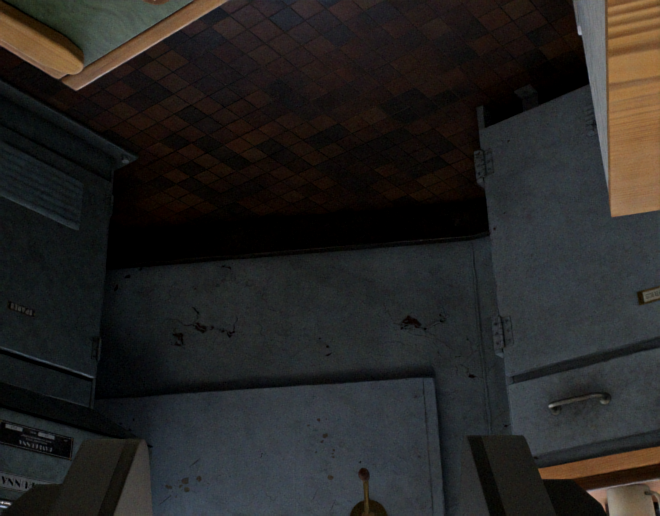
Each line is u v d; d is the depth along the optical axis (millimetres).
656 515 1985
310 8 1976
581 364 1901
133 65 2124
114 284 2735
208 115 2294
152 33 733
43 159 2214
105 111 2271
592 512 105
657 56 896
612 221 1946
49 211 2175
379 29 2038
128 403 2487
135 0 701
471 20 2022
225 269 2713
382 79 2189
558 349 1922
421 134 2388
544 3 1985
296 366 2559
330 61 2127
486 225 2623
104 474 105
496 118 2296
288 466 2363
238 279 2694
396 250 2673
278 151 2438
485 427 2426
